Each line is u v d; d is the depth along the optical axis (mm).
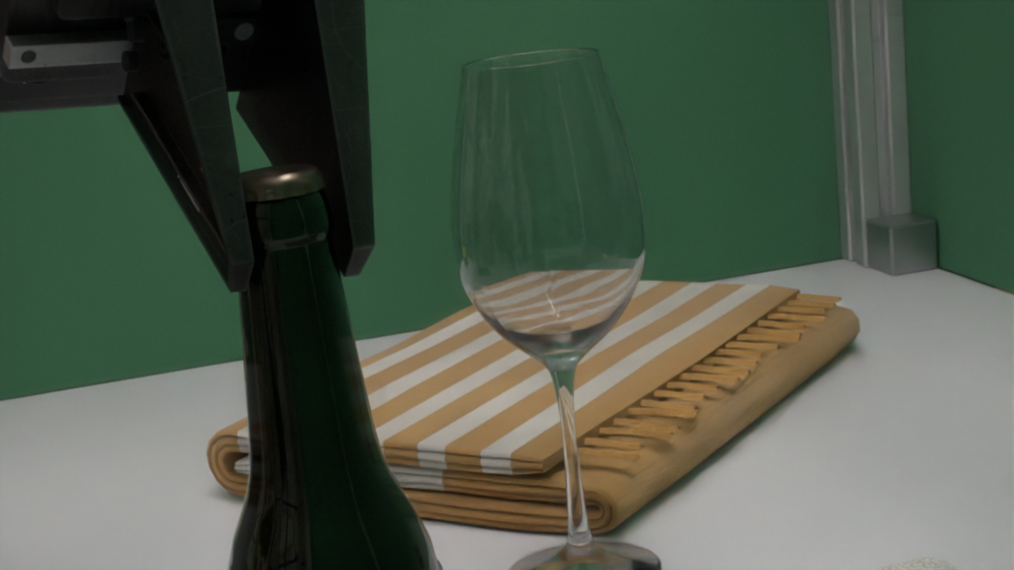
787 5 1272
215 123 435
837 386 1014
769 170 1300
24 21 464
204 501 949
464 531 856
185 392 1179
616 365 960
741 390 943
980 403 952
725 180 1294
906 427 928
